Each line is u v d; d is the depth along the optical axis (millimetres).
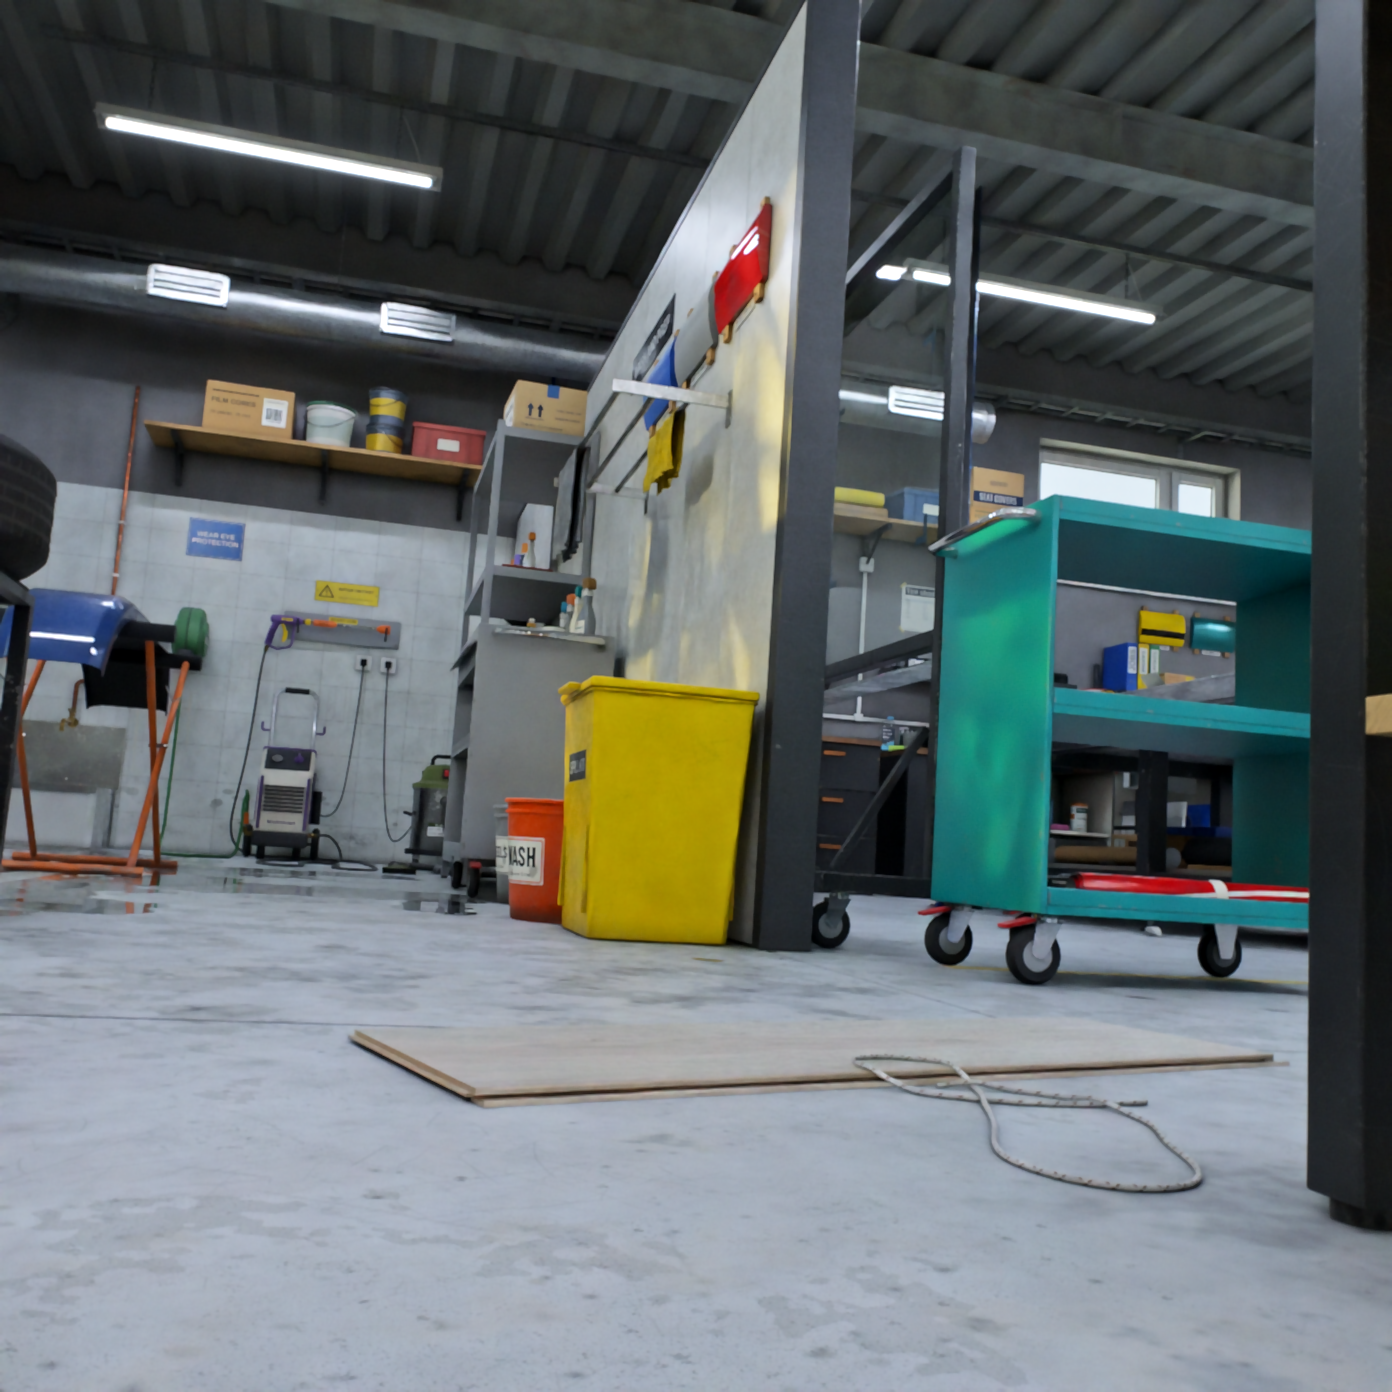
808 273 2759
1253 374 8974
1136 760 6478
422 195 7207
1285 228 7084
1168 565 2506
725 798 2635
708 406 3431
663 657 3671
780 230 2928
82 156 7098
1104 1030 1492
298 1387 431
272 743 7081
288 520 7493
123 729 7150
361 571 7571
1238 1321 557
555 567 5973
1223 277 7613
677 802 2609
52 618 3774
